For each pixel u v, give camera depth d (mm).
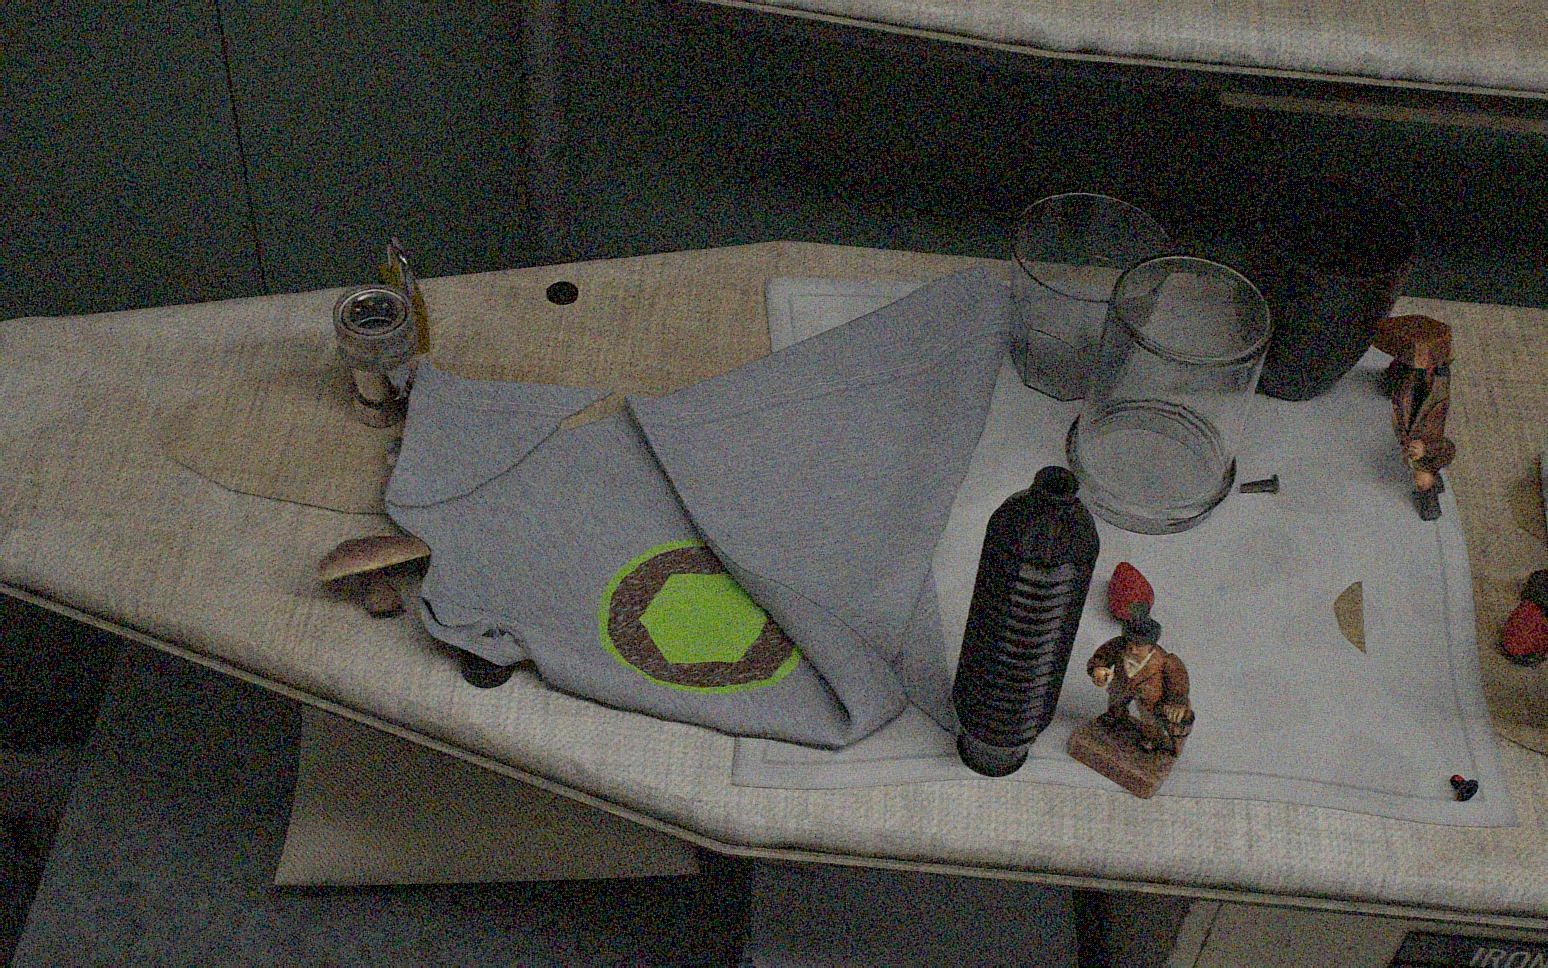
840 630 978
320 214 1399
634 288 1169
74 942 1225
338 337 1044
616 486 1068
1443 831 959
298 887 1257
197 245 1429
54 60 1319
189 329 1129
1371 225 1104
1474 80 1073
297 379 1107
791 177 1345
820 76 1284
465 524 1045
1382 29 1076
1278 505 1086
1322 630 1033
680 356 1135
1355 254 1120
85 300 1476
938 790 959
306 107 1332
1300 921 1031
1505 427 1134
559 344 1137
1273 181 1318
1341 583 1053
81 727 1883
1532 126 1137
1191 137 1297
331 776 1224
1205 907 1028
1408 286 1375
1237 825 956
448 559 1031
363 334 1035
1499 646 1032
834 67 1278
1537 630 1010
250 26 1287
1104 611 1033
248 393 1099
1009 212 1353
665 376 1125
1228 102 1141
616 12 1259
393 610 997
